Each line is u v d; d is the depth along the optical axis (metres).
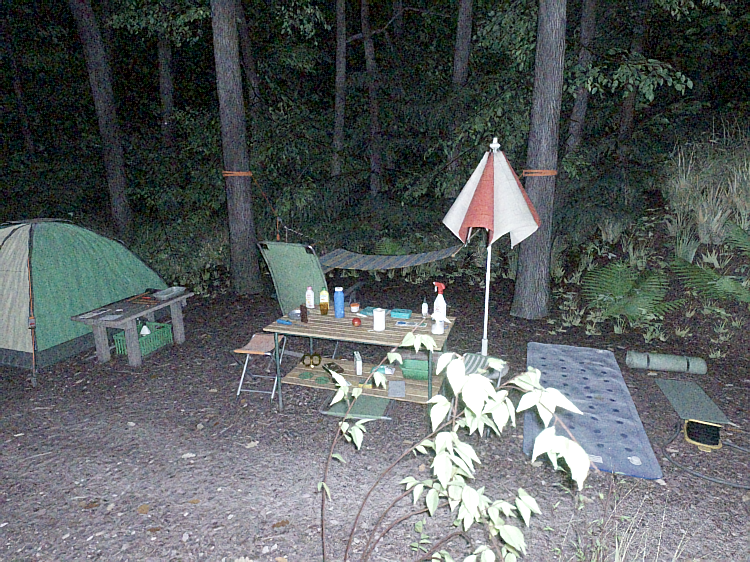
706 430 2.870
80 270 4.671
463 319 5.131
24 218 9.426
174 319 4.508
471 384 0.845
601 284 5.308
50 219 4.839
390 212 6.916
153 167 8.734
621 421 3.097
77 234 4.868
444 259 7.496
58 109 11.511
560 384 3.604
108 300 4.782
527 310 5.150
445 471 1.048
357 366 3.336
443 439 1.055
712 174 5.711
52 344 4.162
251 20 10.648
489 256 3.676
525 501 1.076
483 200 3.338
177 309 4.485
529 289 5.106
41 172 9.434
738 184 5.143
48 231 4.651
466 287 6.411
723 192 5.118
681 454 2.795
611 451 2.787
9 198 9.133
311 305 3.545
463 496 1.160
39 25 9.802
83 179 8.724
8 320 4.165
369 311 3.399
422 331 3.048
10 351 4.109
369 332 3.047
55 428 3.142
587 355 4.128
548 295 5.189
